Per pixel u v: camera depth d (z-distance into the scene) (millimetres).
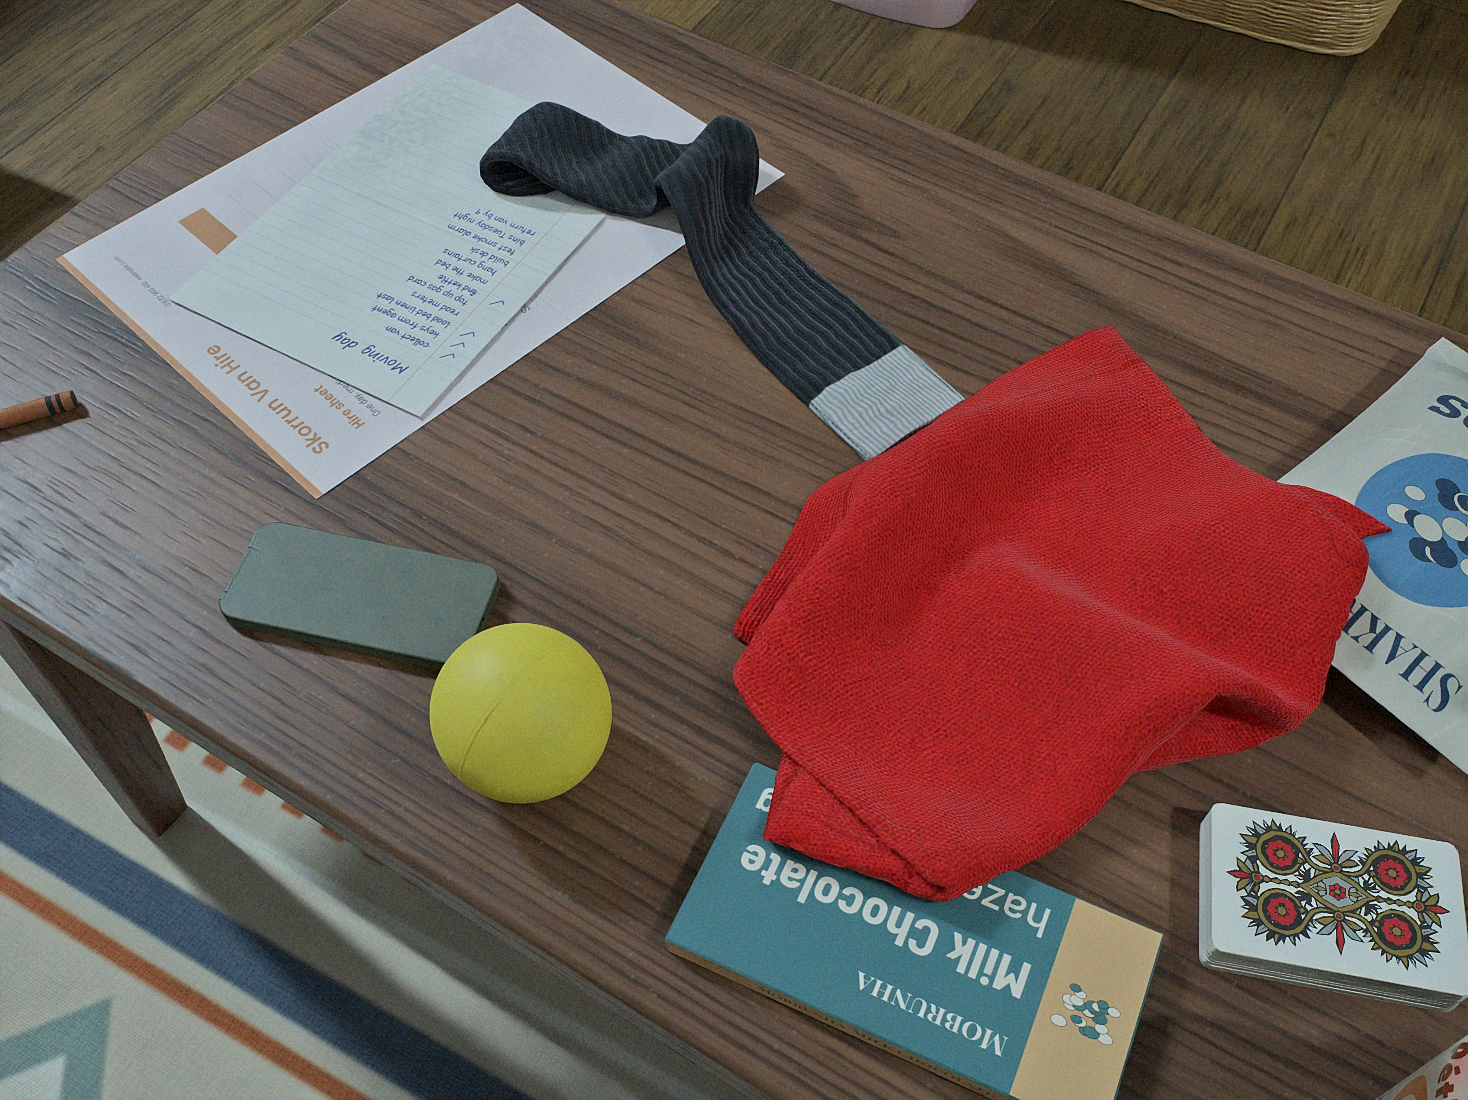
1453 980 487
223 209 720
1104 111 1413
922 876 496
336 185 730
